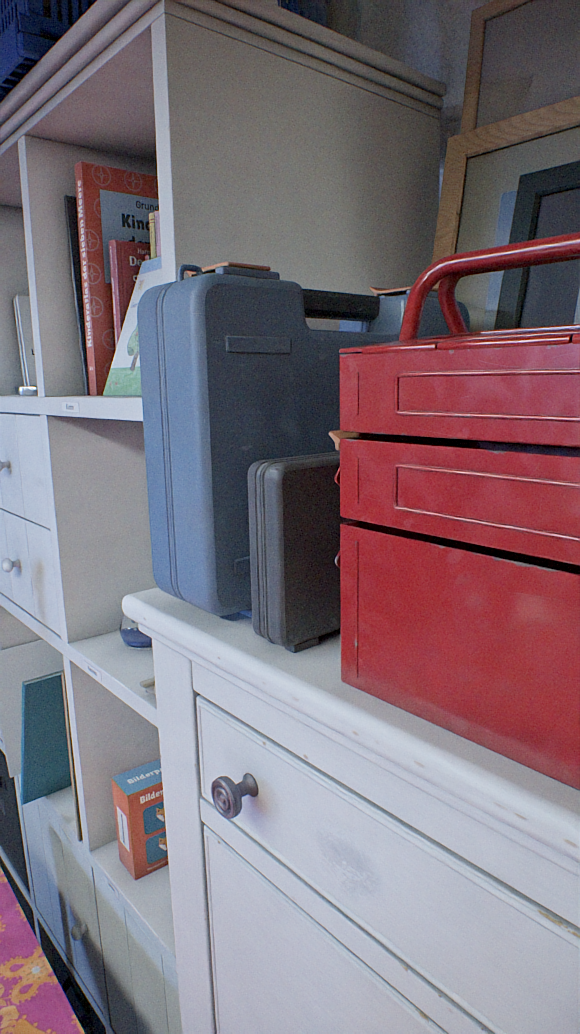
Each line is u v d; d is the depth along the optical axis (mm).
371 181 733
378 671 384
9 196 1079
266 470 433
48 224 848
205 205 600
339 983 455
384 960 412
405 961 397
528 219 643
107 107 740
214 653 479
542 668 301
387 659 377
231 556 496
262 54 616
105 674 854
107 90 695
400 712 373
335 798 428
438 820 359
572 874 299
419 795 368
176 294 464
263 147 633
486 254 392
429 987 385
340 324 653
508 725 320
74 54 661
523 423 291
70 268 875
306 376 520
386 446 354
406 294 596
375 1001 427
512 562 306
